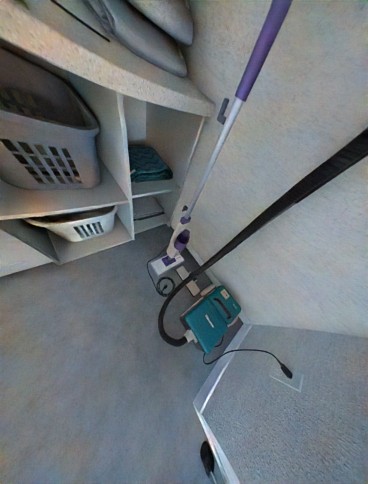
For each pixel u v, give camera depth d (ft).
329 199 1.499
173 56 1.809
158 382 2.371
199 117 2.133
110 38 1.513
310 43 1.359
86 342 2.363
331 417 1.429
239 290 3.065
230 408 1.951
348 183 1.394
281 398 1.703
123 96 2.745
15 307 2.387
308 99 1.413
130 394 2.221
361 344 1.761
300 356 1.952
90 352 2.317
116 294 2.864
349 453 1.278
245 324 3.309
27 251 2.154
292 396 1.664
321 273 1.791
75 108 2.128
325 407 1.488
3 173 1.759
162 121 2.782
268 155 1.726
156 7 1.500
